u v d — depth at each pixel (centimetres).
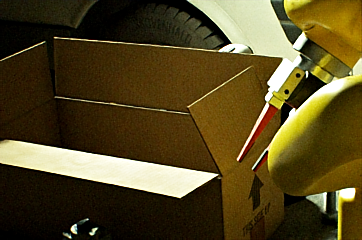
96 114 146.8
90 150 150.4
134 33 326.2
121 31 328.6
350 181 98.4
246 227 124.1
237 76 125.3
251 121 124.8
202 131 113.7
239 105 123.4
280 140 92.0
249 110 125.2
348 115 77.2
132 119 143.8
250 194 123.8
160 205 119.9
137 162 118.2
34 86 143.5
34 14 348.2
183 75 137.1
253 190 124.6
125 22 326.1
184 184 109.3
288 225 137.1
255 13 293.5
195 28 311.6
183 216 118.9
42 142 147.4
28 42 355.3
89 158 119.5
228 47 151.9
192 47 314.3
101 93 144.8
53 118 149.5
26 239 134.3
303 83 100.1
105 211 124.8
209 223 117.4
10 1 352.3
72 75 146.5
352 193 102.6
